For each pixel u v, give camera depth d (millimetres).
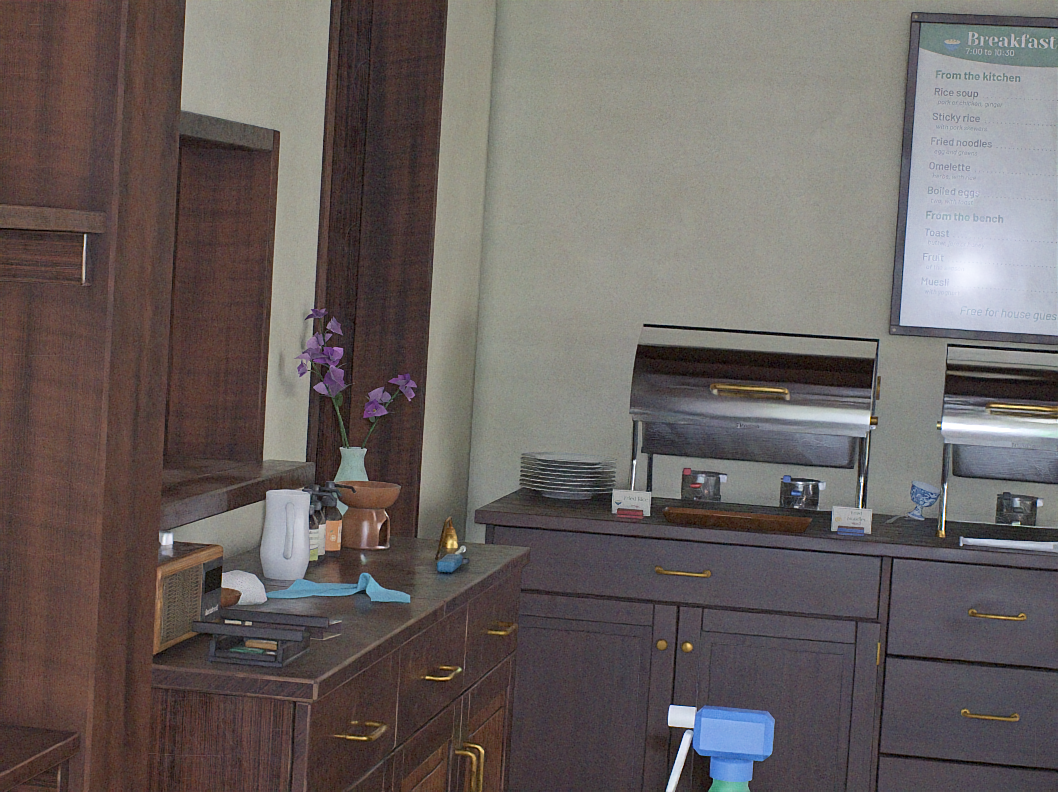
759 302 6006
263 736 3017
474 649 4046
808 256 5978
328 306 5551
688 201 6025
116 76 2677
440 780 3851
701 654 5447
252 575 3588
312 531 3998
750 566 5410
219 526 4076
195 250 4235
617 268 6066
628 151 6046
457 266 5840
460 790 4012
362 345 5528
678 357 5643
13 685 2736
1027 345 5892
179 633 3132
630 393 6076
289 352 4427
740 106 5989
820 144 5958
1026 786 5324
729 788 1808
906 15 5904
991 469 5508
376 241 5509
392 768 3491
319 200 4557
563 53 6064
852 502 5989
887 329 5951
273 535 3833
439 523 5844
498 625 4250
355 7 5504
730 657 5431
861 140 5940
